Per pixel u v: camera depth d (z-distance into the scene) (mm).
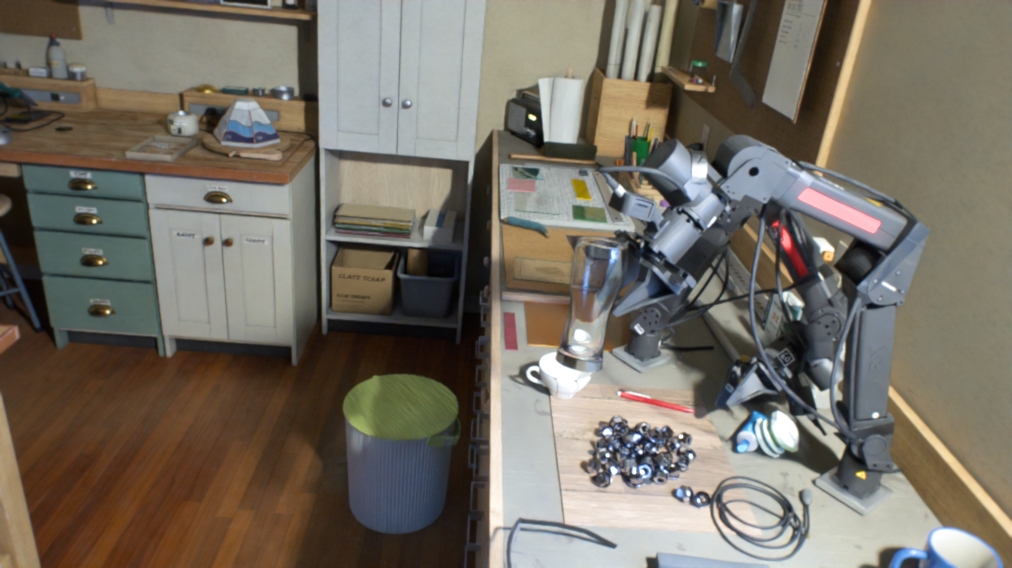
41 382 2749
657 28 2841
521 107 3013
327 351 3134
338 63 2766
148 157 2564
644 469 1173
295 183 2751
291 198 2711
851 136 1540
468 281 3521
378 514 2189
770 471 1203
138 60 3081
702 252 1318
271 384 2874
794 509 1123
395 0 2669
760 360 1252
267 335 2925
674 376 1448
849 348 1067
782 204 940
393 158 3244
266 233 2746
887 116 1410
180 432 2560
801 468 1217
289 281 2828
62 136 2732
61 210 2699
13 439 2449
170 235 2753
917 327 1265
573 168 2769
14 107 3039
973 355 1121
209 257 2783
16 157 2538
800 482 1184
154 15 3008
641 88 2851
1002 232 1080
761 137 1966
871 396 1066
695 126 2663
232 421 2642
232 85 3127
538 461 1172
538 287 1752
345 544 2166
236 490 2328
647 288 948
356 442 2121
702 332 1631
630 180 2378
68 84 3019
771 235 1234
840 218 950
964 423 1129
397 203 3330
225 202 2672
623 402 1342
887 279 969
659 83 2848
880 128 1431
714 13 2461
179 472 2378
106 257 2778
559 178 2572
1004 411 1048
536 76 3126
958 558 978
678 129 2888
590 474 1149
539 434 1236
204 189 2672
